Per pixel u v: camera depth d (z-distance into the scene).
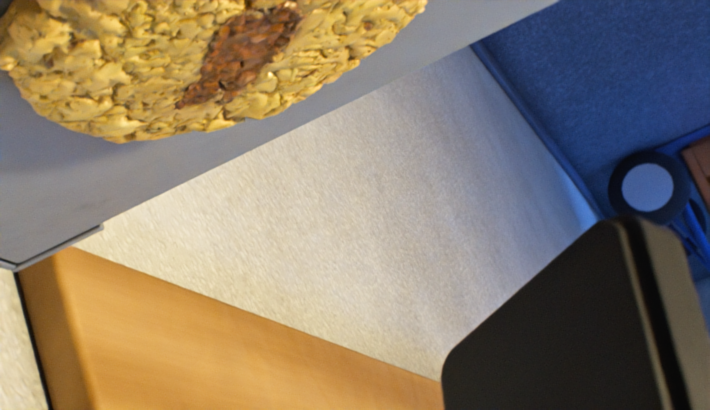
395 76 0.328
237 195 0.693
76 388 0.413
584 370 0.120
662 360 0.113
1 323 0.413
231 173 0.700
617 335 0.118
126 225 0.539
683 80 2.877
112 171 0.329
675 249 0.123
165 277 0.553
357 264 0.864
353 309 0.806
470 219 1.397
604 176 3.343
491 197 1.633
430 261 1.095
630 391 0.114
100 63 0.255
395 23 0.283
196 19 0.249
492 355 0.135
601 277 0.123
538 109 2.770
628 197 3.208
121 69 0.260
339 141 0.976
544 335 0.128
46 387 0.422
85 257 0.445
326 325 0.738
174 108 0.282
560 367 0.124
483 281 1.298
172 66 0.263
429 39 0.315
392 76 0.328
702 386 0.112
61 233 0.355
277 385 0.564
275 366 0.572
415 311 0.961
